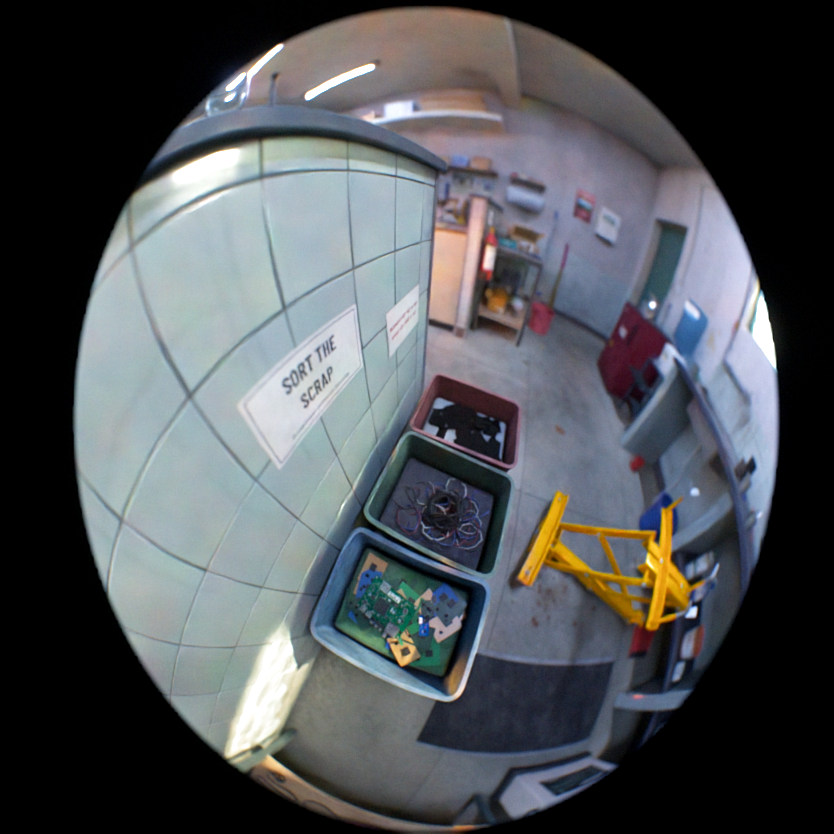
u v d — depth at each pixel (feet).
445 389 2.990
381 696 1.557
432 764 0.809
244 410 0.644
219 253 0.340
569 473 3.781
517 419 2.525
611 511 3.228
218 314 0.428
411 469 2.351
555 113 2.590
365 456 1.964
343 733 1.043
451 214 7.306
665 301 3.577
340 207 0.726
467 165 6.063
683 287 2.474
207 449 0.498
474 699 1.558
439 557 1.554
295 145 0.341
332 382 1.181
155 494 0.262
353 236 0.902
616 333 5.187
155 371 0.243
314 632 1.077
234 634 0.561
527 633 2.121
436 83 2.969
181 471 0.384
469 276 5.055
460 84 2.873
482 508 2.127
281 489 0.964
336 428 1.373
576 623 2.076
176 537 0.336
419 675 1.151
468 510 2.093
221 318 0.445
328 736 0.939
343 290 1.011
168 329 0.258
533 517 3.244
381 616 1.410
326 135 0.406
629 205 3.683
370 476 2.227
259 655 0.742
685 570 1.178
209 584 0.470
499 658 1.930
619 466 3.905
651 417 3.310
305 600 1.375
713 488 1.344
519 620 2.258
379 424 2.080
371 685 1.646
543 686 1.527
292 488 1.055
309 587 1.419
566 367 6.141
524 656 1.905
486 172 5.861
